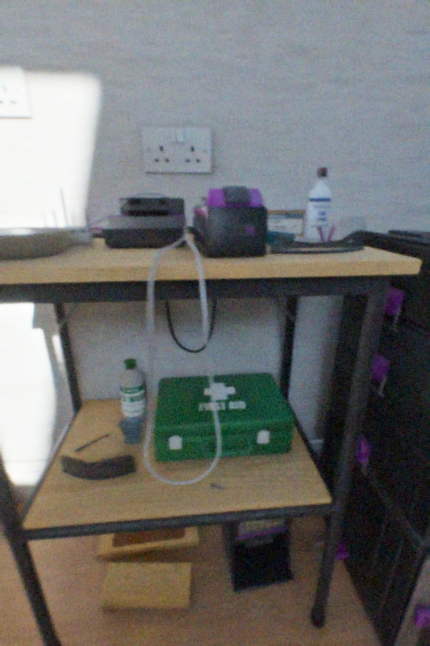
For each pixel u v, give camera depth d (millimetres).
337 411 799
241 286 400
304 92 673
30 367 836
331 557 603
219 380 768
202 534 875
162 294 394
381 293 419
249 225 389
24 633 673
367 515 677
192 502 556
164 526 537
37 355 826
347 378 742
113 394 887
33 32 598
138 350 847
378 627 650
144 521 537
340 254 430
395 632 601
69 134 661
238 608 714
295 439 703
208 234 385
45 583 762
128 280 365
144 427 743
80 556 821
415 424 523
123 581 726
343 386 763
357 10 632
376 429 633
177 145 679
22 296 379
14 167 673
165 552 830
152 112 661
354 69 667
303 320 861
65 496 568
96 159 681
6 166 671
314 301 845
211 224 380
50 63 617
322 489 580
